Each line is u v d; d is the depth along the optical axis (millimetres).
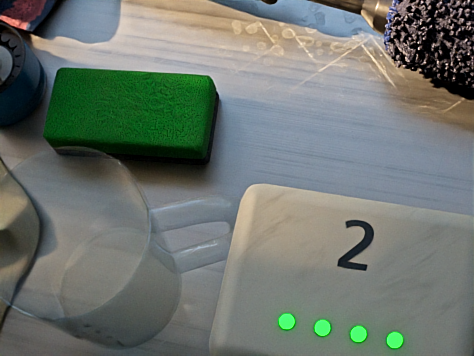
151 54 548
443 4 490
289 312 334
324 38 542
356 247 340
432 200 501
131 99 512
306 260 340
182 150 501
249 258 342
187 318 489
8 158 532
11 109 524
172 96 510
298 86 532
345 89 529
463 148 510
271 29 547
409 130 516
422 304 331
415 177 507
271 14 550
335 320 331
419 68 504
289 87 532
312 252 341
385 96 525
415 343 326
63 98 516
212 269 498
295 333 331
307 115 525
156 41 551
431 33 489
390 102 524
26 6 556
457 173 506
